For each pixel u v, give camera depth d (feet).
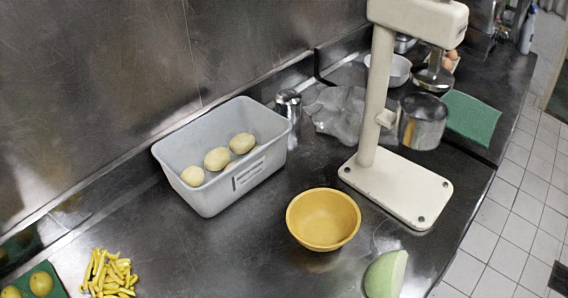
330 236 2.172
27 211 1.891
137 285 1.917
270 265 2.041
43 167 1.892
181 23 2.246
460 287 4.468
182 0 2.164
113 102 2.129
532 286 4.183
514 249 4.802
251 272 2.006
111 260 1.985
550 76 7.129
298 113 3.002
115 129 2.232
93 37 1.812
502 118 3.035
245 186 2.404
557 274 4.416
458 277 4.608
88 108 2.000
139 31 2.035
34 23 1.478
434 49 1.693
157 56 2.230
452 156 2.673
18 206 1.820
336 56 3.749
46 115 1.780
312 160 2.722
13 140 1.651
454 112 3.122
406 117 1.925
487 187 2.389
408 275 1.914
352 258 2.047
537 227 5.053
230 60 2.753
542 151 6.562
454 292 4.421
